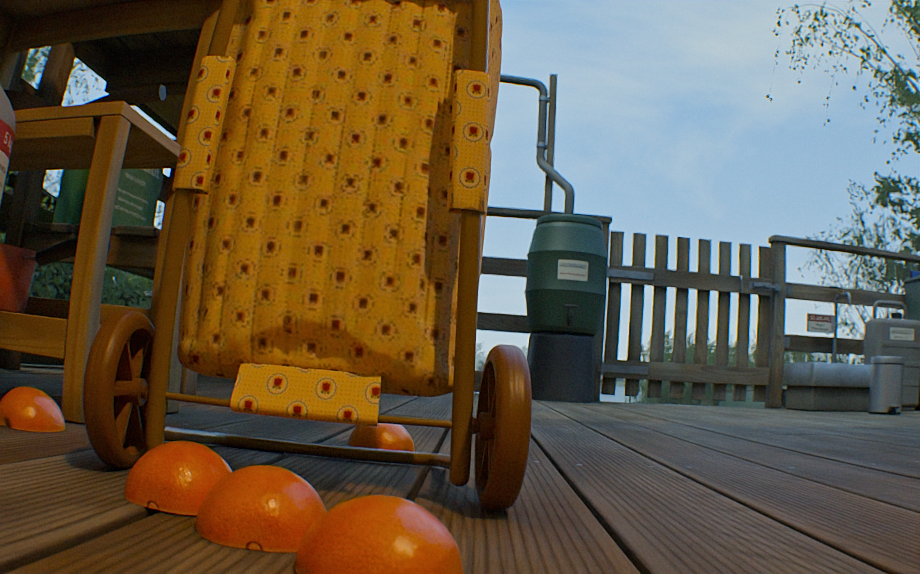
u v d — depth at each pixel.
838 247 3.160
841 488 0.603
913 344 2.822
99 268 0.675
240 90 0.524
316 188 0.516
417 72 0.536
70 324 0.654
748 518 0.472
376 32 0.534
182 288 0.552
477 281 0.509
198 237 0.524
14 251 0.776
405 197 0.525
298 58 0.526
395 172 0.525
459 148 0.510
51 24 0.968
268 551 0.324
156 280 0.897
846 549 0.356
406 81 0.533
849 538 0.381
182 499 0.366
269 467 0.366
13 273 0.780
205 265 0.517
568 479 0.692
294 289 0.509
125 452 0.452
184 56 1.473
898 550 0.333
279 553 0.324
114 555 0.266
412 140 0.531
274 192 0.514
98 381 0.417
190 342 0.511
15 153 0.820
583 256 2.837
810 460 0.858
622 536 0.423
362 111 0.526
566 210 3.047
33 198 1.208
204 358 0.505
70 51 1.249
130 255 1.174
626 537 0.418
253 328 0.504
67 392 0.645
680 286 3.172
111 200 0.687
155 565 0.266
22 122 0.687
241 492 0.334
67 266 4.627
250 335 0.504
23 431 0.526
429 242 0.532
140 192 1.475
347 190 0.519
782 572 0.318
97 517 0.317
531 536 0.413
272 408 0.484
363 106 0.526
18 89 1.188
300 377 0.509
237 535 0.321
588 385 2.836
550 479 0.661
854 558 0.342
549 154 3.288
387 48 0.536
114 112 0.680
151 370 0.477
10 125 0.578
